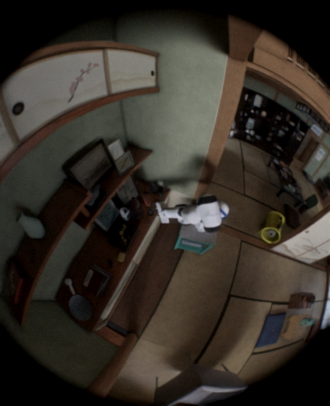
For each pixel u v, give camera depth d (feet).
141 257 4.758
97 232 3.793
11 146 0.413
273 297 3.408
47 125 0.683
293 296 2.852
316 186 9.129
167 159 3.790
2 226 0.839
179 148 3.282
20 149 0.510
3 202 0.842
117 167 2.789
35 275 1.067
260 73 0.880
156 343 2.798
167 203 5.676
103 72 0.893
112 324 3.215
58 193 2.047
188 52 1.084
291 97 4.762
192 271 4.670
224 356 2.033
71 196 2.000
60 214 1.766
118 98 1.343
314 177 9.139
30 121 0.516
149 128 3.109
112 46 0.555
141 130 3.258
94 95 1.062
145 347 2.643
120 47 0.646
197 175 3.775
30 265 1.134
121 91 1.347
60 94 0.645
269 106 7.782
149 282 4.394
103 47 0.499
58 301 2.216
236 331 2.815
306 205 5.767
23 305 0.623
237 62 0.898
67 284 2.514
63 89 0.631
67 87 0.656
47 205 1.866
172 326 3.301
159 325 3.327
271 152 11.003
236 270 4.563
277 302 3.164
